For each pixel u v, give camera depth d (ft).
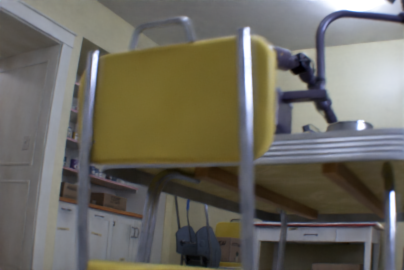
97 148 2.920
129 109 2.848
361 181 4.879
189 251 12.129
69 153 15.636
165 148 2.714
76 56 12.937
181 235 12.362
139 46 15.623
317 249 14.018
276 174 4.781
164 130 2.730
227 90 2.590
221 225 15.320
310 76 5.649
